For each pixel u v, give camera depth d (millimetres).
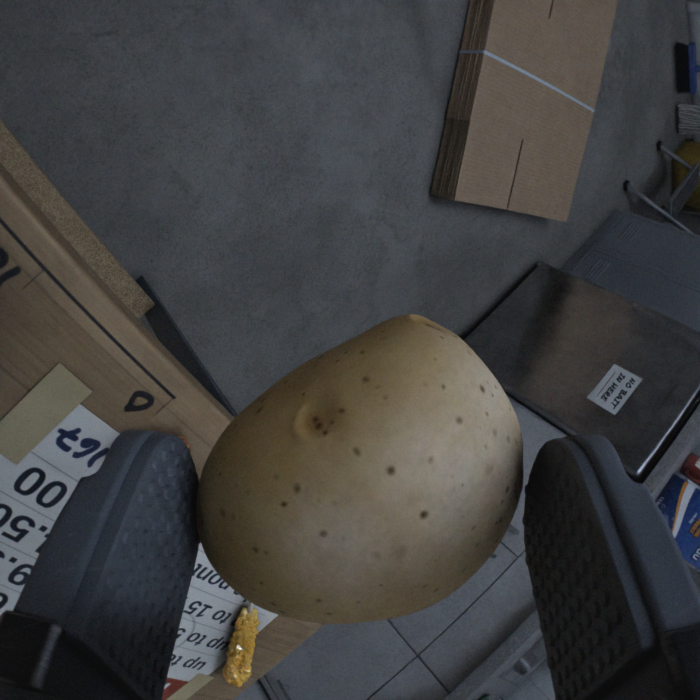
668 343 1423
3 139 664
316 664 1285
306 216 1273
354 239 1392
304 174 1215
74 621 59
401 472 82
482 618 1196
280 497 85
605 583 68
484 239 1706
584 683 69
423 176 1431
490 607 1207
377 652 1245
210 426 284
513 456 96
